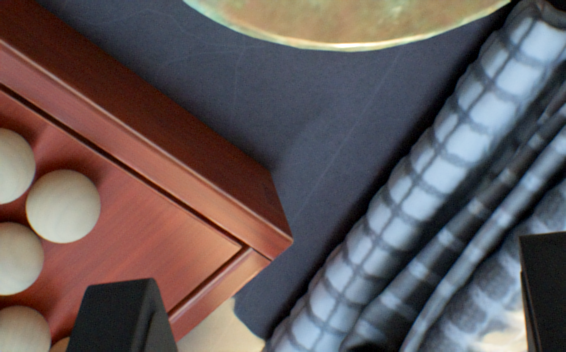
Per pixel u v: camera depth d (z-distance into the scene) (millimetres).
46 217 247
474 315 278
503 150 299
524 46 279
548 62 281
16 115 245
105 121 251
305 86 295
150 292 72
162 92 285
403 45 296
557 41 278
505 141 296
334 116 304
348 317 321
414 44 296
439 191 298
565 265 66
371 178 321
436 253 293
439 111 312
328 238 330
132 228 272
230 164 289
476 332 279
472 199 289
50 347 289
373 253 310
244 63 286
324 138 307
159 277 284
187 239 279
